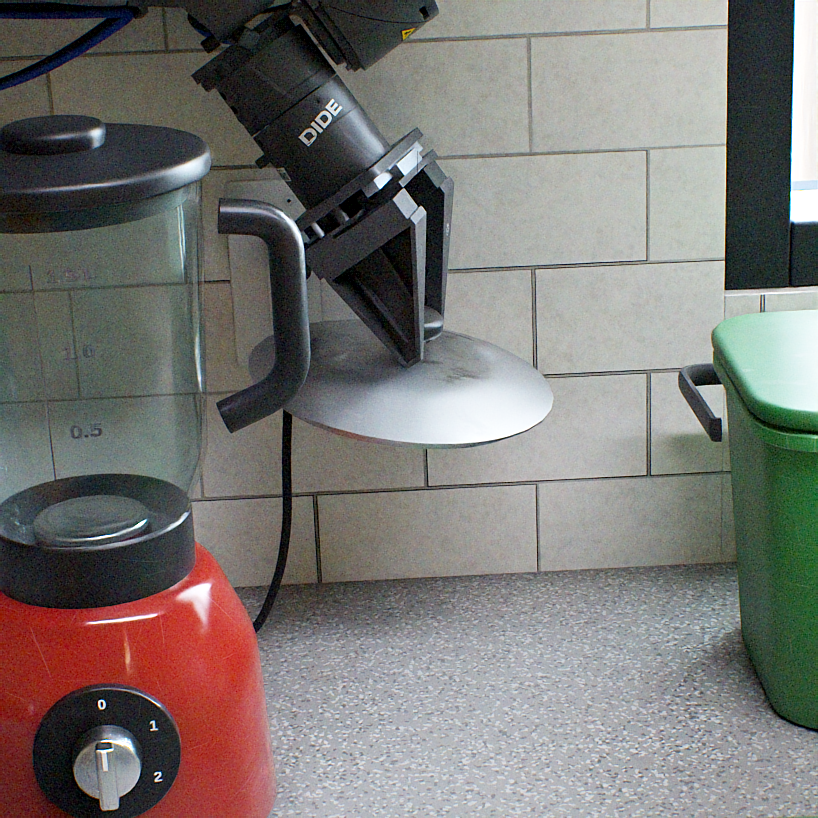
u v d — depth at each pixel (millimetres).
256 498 1354
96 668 982
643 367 1334
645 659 1247
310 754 1150
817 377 1120
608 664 1243
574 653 1259
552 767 1126
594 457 1354
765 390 1103
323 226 1174
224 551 1366
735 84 1283
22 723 987
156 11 1245
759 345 1179
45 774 983
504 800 1094
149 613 993
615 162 1288
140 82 1259
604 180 1291
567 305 1318
